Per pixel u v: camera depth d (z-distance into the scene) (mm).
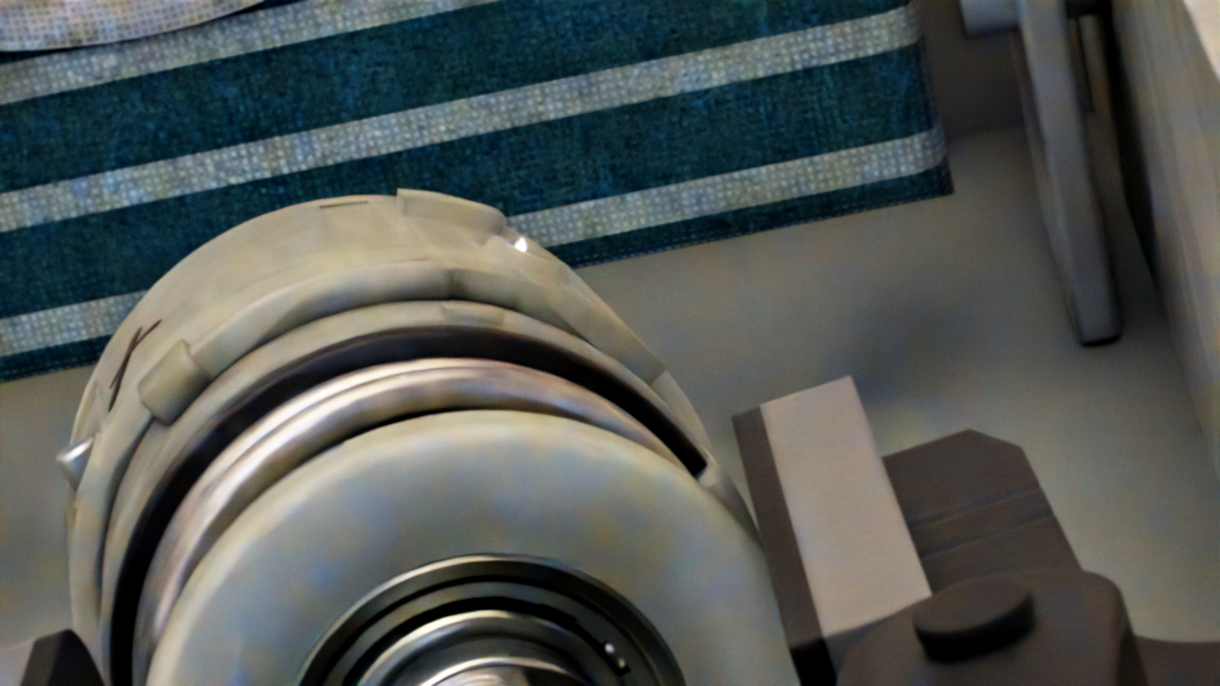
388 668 176
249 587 173
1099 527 540
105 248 580
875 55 564
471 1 561
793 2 560
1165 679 143
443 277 204
